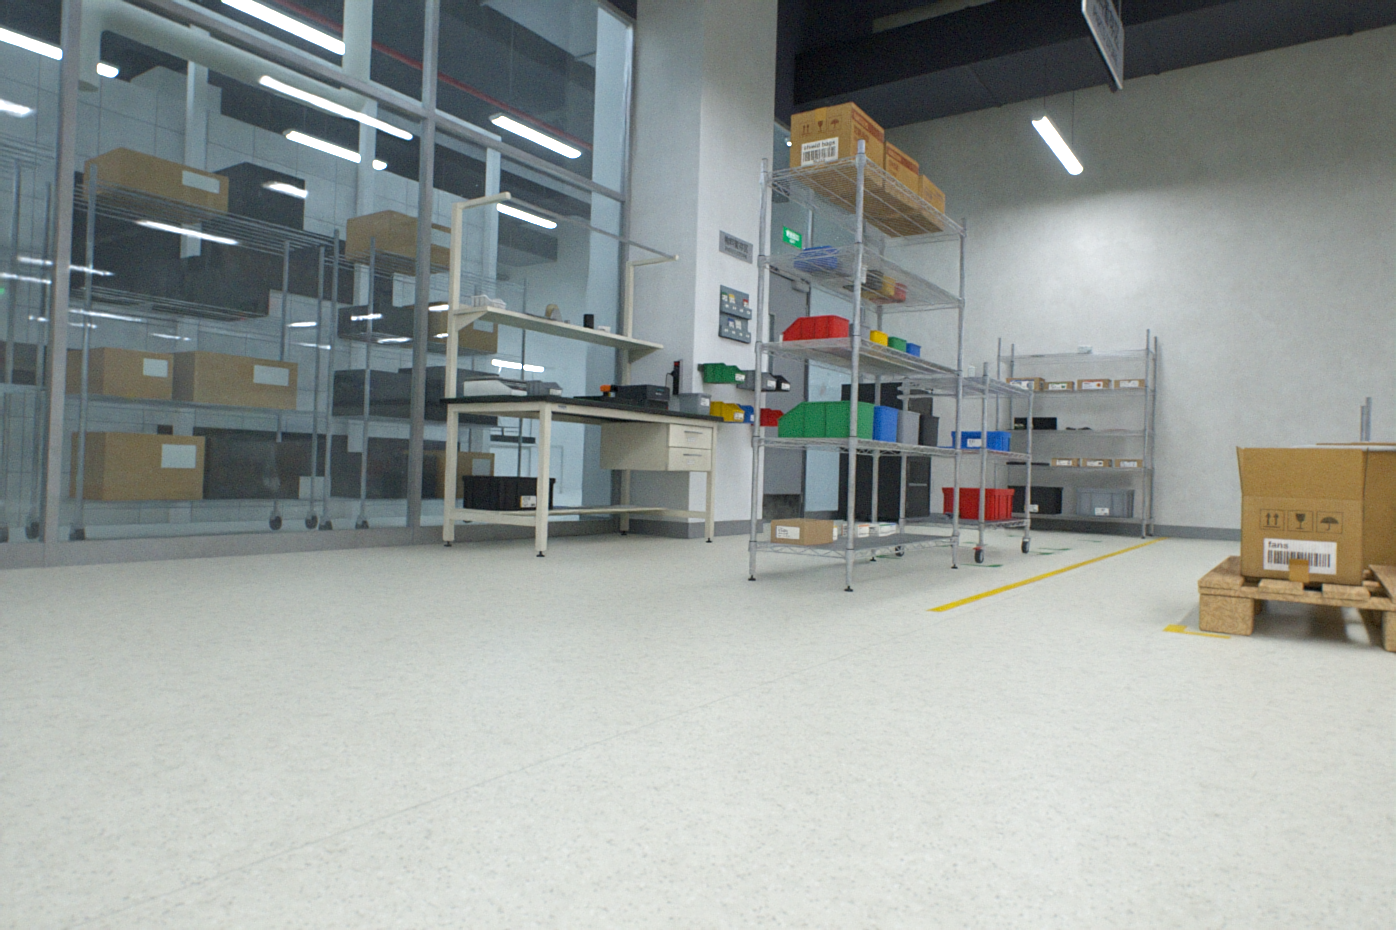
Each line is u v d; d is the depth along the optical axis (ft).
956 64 22.519
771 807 3.673
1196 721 5.231
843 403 11.280
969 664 6.644
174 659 5.992
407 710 4.938
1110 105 25.310
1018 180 26.708
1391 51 21.708
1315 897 3.015
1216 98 23.809
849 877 3.055
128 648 6.285
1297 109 22.765
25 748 4.110
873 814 3.632
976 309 27.302
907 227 13.754
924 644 7.388
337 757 4.121
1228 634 8.376
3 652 6.039
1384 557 12.046
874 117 25.825
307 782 3.791
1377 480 11.947
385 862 3.058
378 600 8.809
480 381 14.563
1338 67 22.303
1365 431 14.951
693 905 2.823
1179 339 24.122
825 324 11.486
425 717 4.814
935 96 24.277
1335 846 3.454
